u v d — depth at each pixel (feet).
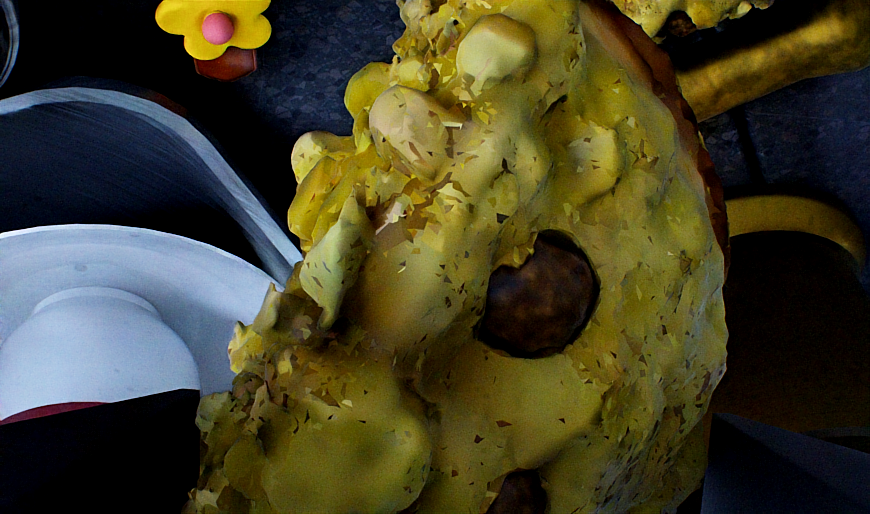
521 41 0.380
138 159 1.546
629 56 0.439
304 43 1.451
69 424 0.406
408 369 0.382
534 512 0.414
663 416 0.441
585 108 0.404
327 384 0.364
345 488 0.369
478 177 0.374
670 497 0.463
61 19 1.397
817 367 1.515
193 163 1.547
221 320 1.704
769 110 1.580
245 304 1.666
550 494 0.420
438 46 0.389
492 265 0.387
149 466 0.423
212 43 1.338
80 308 1.595
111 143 1.525
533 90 0.389
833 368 1.515
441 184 0.375
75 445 0.381
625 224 0.412
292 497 0.370
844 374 1.512
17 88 1.366
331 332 0.384
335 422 0.361
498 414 0.405
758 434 0.441
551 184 0.398
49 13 1.390
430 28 0.403
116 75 1.459
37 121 1.491
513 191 0.381
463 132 0.376
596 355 0.410
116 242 1.562
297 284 0.459
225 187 1.559
